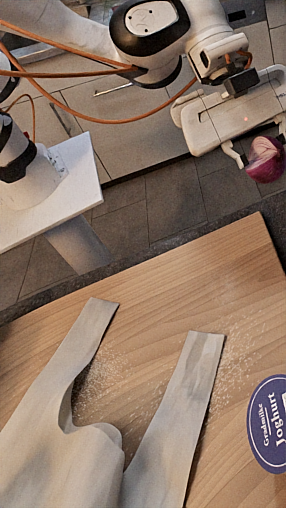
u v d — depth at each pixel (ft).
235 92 1.554
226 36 1.757
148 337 1.721
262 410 1.251
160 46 1.649
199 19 1.742
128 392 1.561
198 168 6.865
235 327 1.713
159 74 1.881
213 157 7.051
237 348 1.640
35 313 1.892
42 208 3.021
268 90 1.834
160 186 6.628
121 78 5.530
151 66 1.750
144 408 1.511
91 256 3.708
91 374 1.635
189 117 1.681
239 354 1.619
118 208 6.341
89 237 3.662
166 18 1.645
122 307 1.853
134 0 1.648
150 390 1.553
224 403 1.483
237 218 2.271
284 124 1.830
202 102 1.716
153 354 1.660
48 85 5.166
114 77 5.480
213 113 1.726
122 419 1.501
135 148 6.280
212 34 1.728
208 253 2.040
